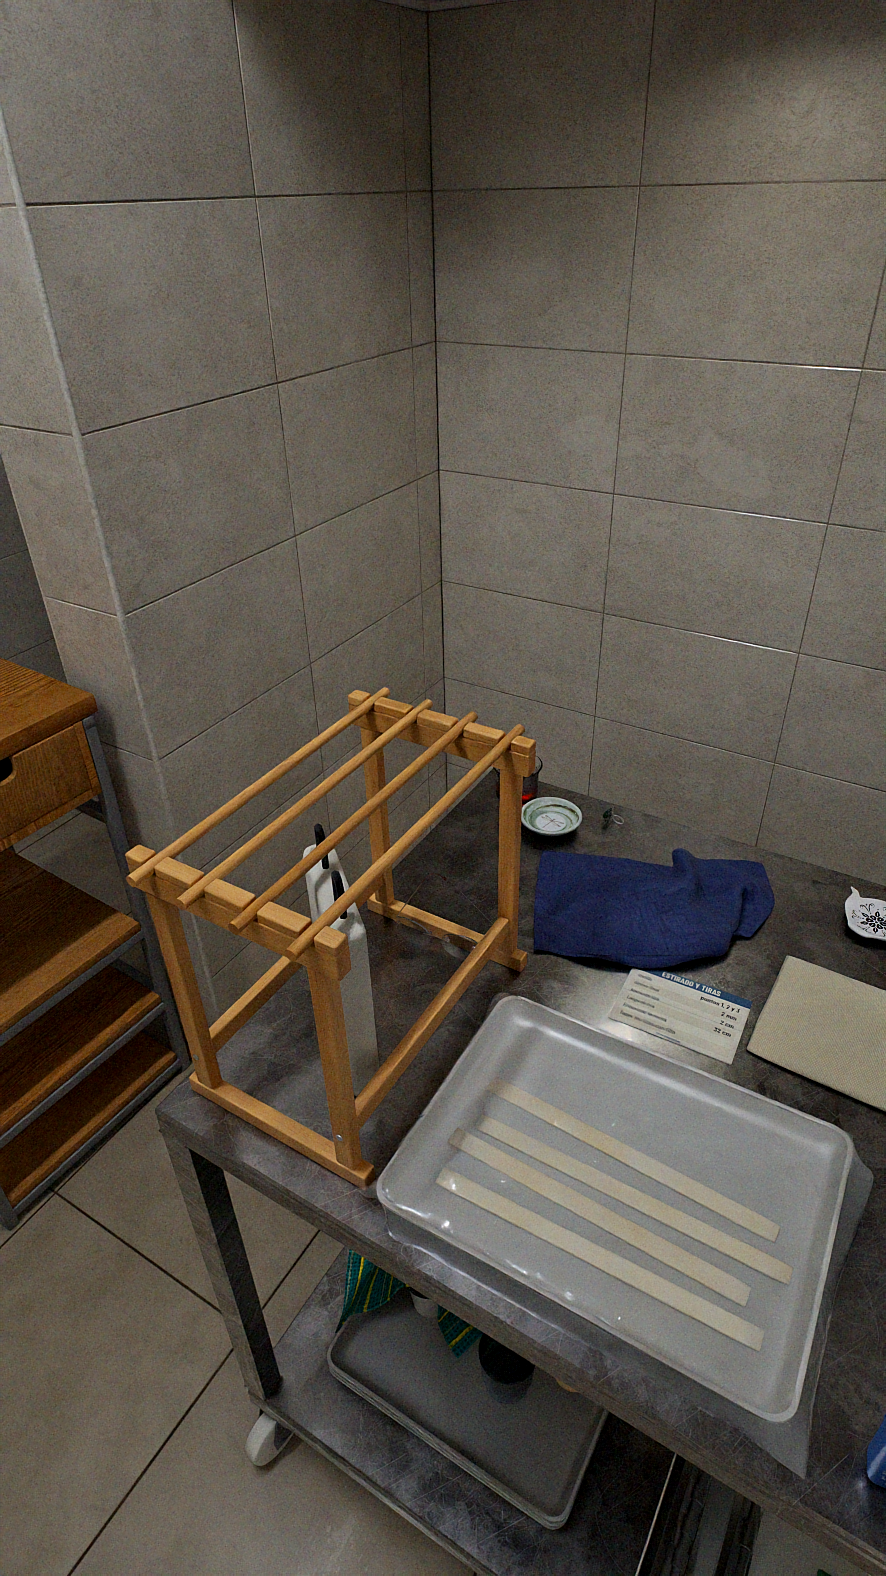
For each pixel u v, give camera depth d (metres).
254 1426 1.387
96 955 1.724
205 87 1.309
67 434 1.294
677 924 1.146
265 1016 1.076
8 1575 1.315
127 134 1.225
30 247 1.154
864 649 1.831
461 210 1.819
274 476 1.661
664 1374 0.745
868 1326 0.772
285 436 1.658
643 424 1.840
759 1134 0.925
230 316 1.467
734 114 1.507
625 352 1.790
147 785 1.654
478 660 2.370
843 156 1.459
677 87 1.530
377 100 1.624
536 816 1.387
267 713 1.837
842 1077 0.974
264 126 1.421
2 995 1.638
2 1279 1.675
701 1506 1.194
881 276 1.512
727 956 1.142
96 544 1.383
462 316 1.928
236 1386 1.517
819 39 1.404
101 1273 1.681
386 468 1.960
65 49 1.122
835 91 1.425
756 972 1.118
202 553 1.558
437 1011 0.968
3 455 1.394
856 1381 0.737
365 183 1.656
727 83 1.491
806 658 1.904
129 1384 1.523
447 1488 1.245
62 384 1.247
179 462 1.459
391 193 1.727
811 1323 0.752
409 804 2.494
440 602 2.331
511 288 1.844
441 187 1.817
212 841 1.797
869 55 1.383
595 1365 0.751
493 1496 1.236
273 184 1.469
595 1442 1.244
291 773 1.967
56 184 1.159
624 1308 0.785
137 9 1.188
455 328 1.950
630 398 1.828
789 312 1.607
